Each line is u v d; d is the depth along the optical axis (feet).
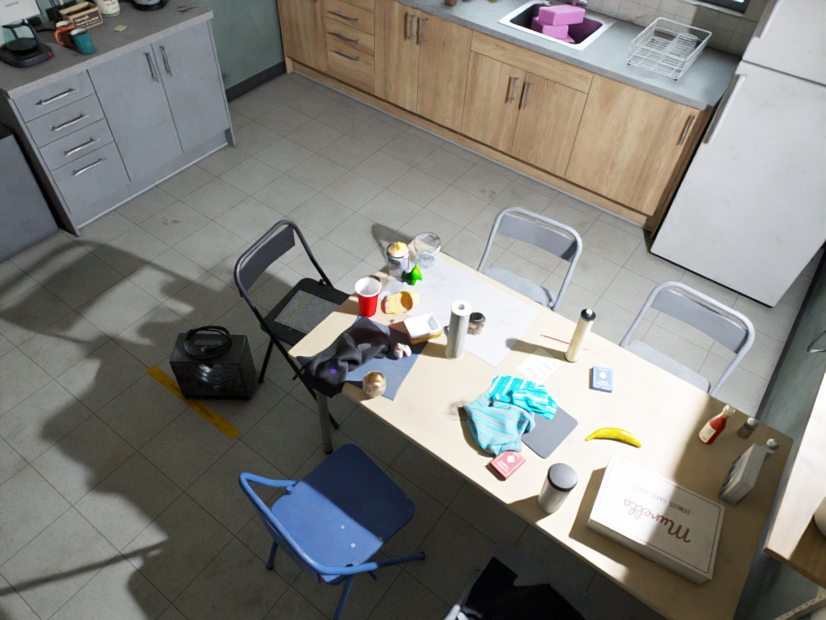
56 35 9.894
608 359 7.002
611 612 7.471
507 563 6.341
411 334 6.915
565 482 5.339
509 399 6.504
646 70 10.501
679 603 5.279
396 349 6.823
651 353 8.278
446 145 13.973
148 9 11.111
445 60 12.542
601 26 11.680
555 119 11.808
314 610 7.334
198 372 9.077
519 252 11.684
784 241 9.980
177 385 9.350
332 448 8.663
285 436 8.851
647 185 11.467
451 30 12.032
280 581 7.534
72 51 10.036
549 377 6.795
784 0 8.082
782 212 9.721
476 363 6.879
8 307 10.230
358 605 7.390
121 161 11.404
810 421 4.171
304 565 5.539
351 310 7.324
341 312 7.296
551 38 11.151
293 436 8.857
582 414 6.494
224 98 12.679
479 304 7.469
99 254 11.147
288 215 12.105
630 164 11.419
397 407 6.448
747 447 6.322
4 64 9.654
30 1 9.232
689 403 6.650
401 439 8.900
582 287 11.132
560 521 5.706
